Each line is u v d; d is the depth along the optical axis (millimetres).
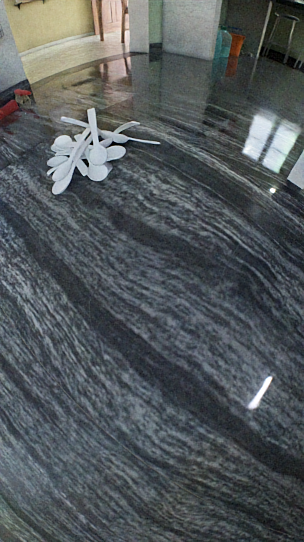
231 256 358
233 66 1050
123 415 249
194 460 218
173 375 275
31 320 303
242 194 426
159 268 347
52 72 991
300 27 1311
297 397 251
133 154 480
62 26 1963
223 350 290
